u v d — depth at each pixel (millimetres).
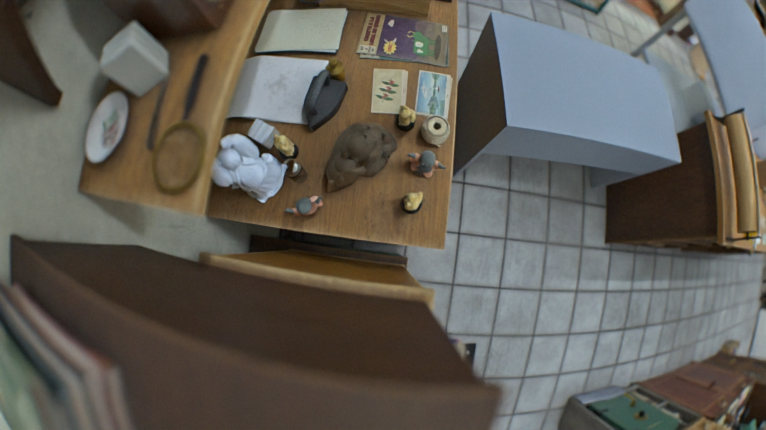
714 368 1045
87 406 92
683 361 1406
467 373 187
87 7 213
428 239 737
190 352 150
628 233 1326
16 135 156
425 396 148
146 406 142
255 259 605
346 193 751
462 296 1523
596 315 1495
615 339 1470
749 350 1306
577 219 1569
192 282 322
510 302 1516
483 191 1589
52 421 55
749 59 452
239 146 552
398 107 774
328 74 699
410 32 803
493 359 1477
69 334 141
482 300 1519
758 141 595
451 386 154
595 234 1558
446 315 1511
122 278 240
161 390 145
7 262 149
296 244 1085
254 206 747
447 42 802
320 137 768
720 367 1052
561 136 861
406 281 621
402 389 149
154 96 317
